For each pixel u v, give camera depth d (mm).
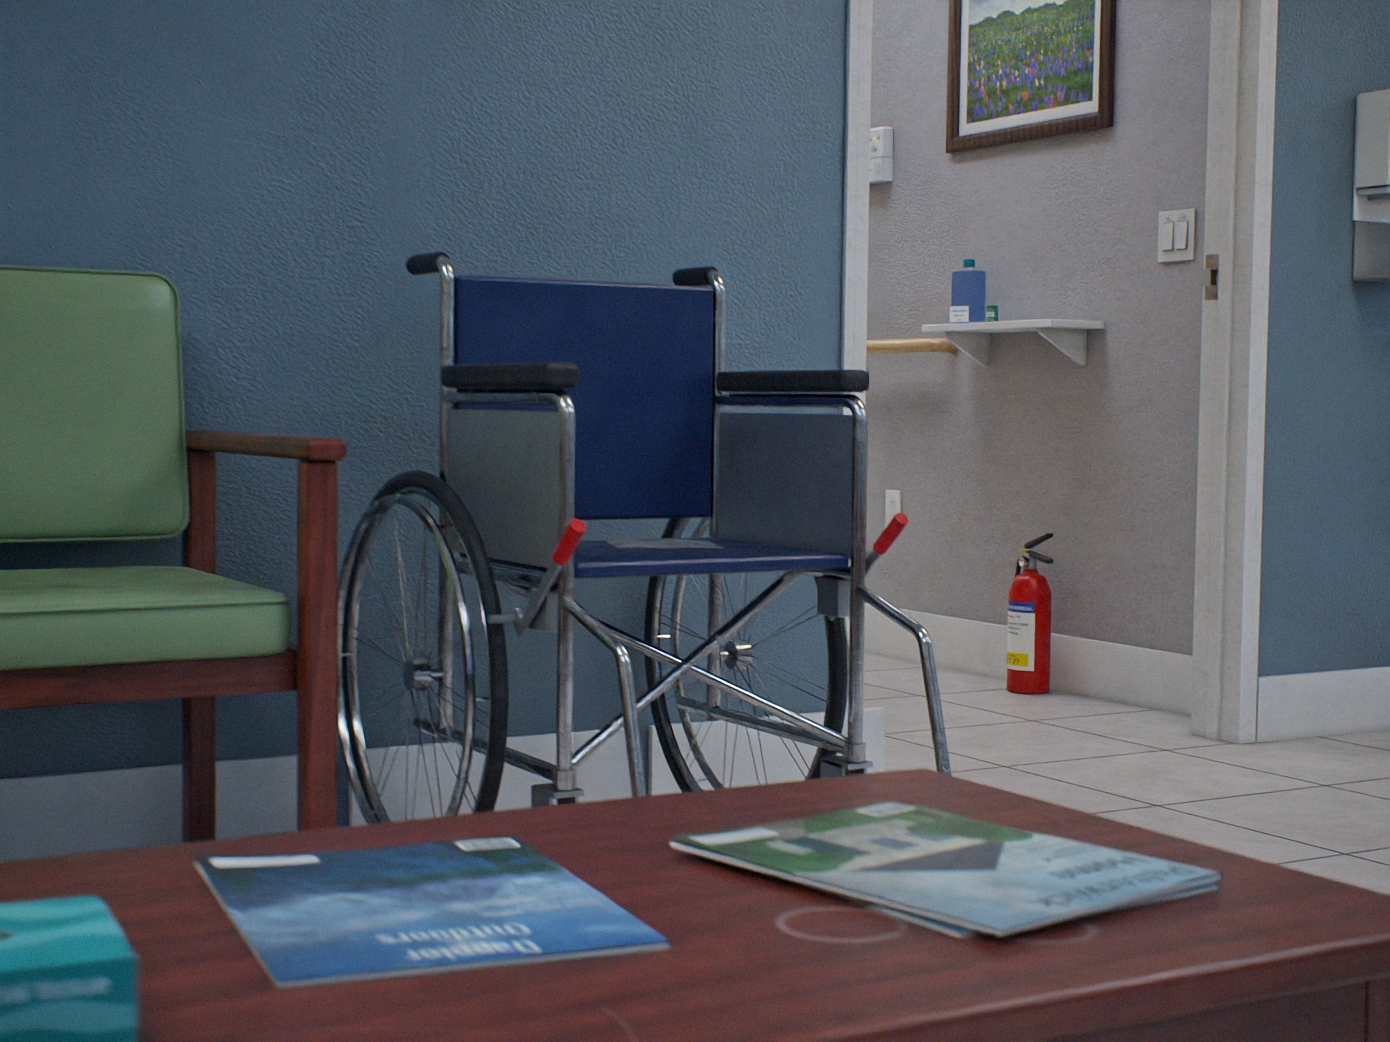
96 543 3028
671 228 3501
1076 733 4370
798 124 3622
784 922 1087
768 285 3609
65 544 3005
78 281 2899
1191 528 4642
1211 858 1256
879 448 5710
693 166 3516
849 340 3692
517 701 3402
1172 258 4672
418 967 980
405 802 3293
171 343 2960
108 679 2453
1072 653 4988
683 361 3149
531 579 2696
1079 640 4965
